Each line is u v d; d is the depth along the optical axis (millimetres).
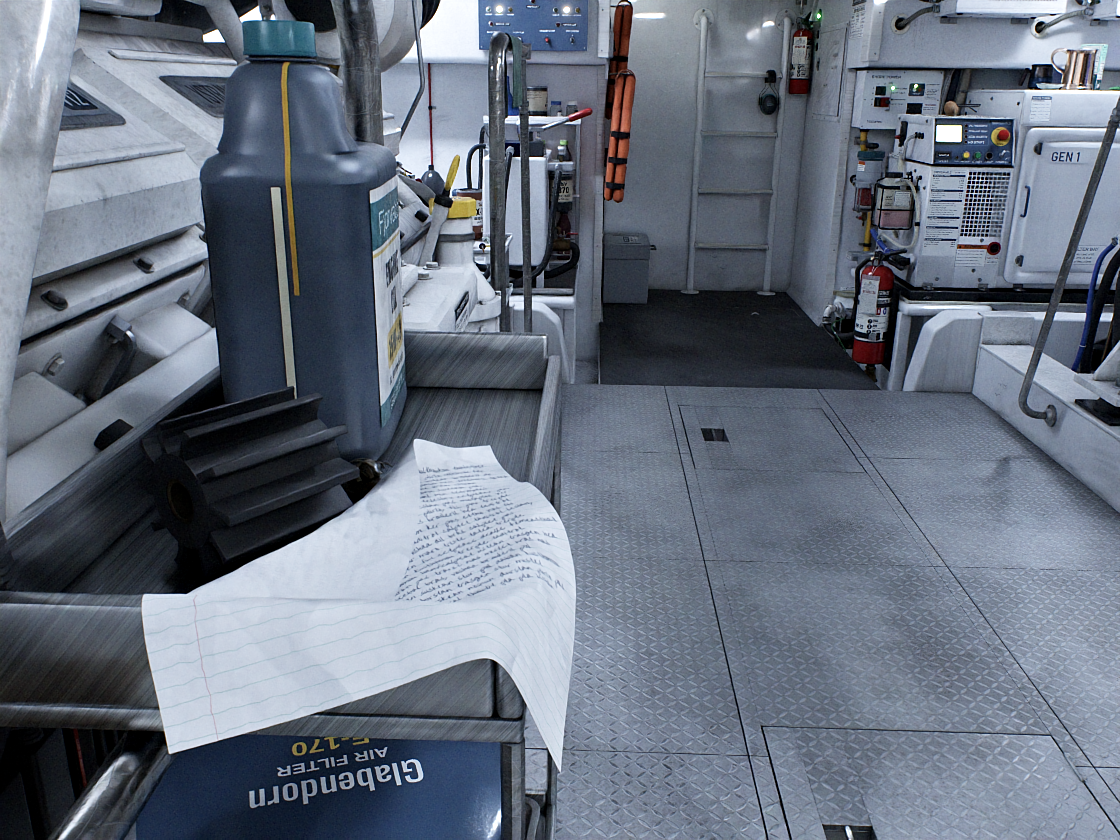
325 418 652
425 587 475
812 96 5133
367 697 406
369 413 664
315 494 555
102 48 1061
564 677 451
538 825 985
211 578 522
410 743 636
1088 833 1535
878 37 4041
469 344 839
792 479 2913
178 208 899
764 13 5141
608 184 4319
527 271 2884
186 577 522
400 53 2039
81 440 680
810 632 2093
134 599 401
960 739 1754
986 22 4019
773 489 2839
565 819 1551
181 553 530
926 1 3934
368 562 514
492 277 1991
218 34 4141
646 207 5490
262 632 390
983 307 3861
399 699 406
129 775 402
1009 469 3011
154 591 508
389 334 699
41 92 573
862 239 4658
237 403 544
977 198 3783
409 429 751
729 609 2182
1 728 539
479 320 1779
